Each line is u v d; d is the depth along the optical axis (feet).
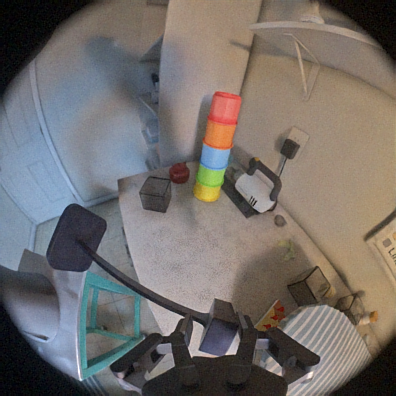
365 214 0.831
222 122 0.968
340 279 1.064
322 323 0.511
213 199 1.632
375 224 0.734
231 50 1.118
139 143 4.056
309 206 1.427
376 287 0.640
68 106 1.966
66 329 0.467
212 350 0.273
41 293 0.492
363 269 0.839
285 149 1.385
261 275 1.102
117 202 4.823
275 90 1.270
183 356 0.179
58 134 2.233
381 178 0.629
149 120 3.453
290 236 1.438
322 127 1.013
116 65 1.991
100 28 0.943
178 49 0.922
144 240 1.171
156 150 2.727
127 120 3.303
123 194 1.486
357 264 0.916
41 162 2.263
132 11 0.940
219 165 1.274
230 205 1.629
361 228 0.881
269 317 0.806
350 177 0.918
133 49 1.873
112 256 3.451
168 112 1.474
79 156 3.086
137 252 1.081
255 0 0.484
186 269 1.065
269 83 1.284
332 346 0.362
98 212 4.342
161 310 0.801
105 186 4.370
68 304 0.646
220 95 0.835
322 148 1.098
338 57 0.386
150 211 1.397
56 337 0.346
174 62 1.030
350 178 0.920
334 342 0.380
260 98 1.498
